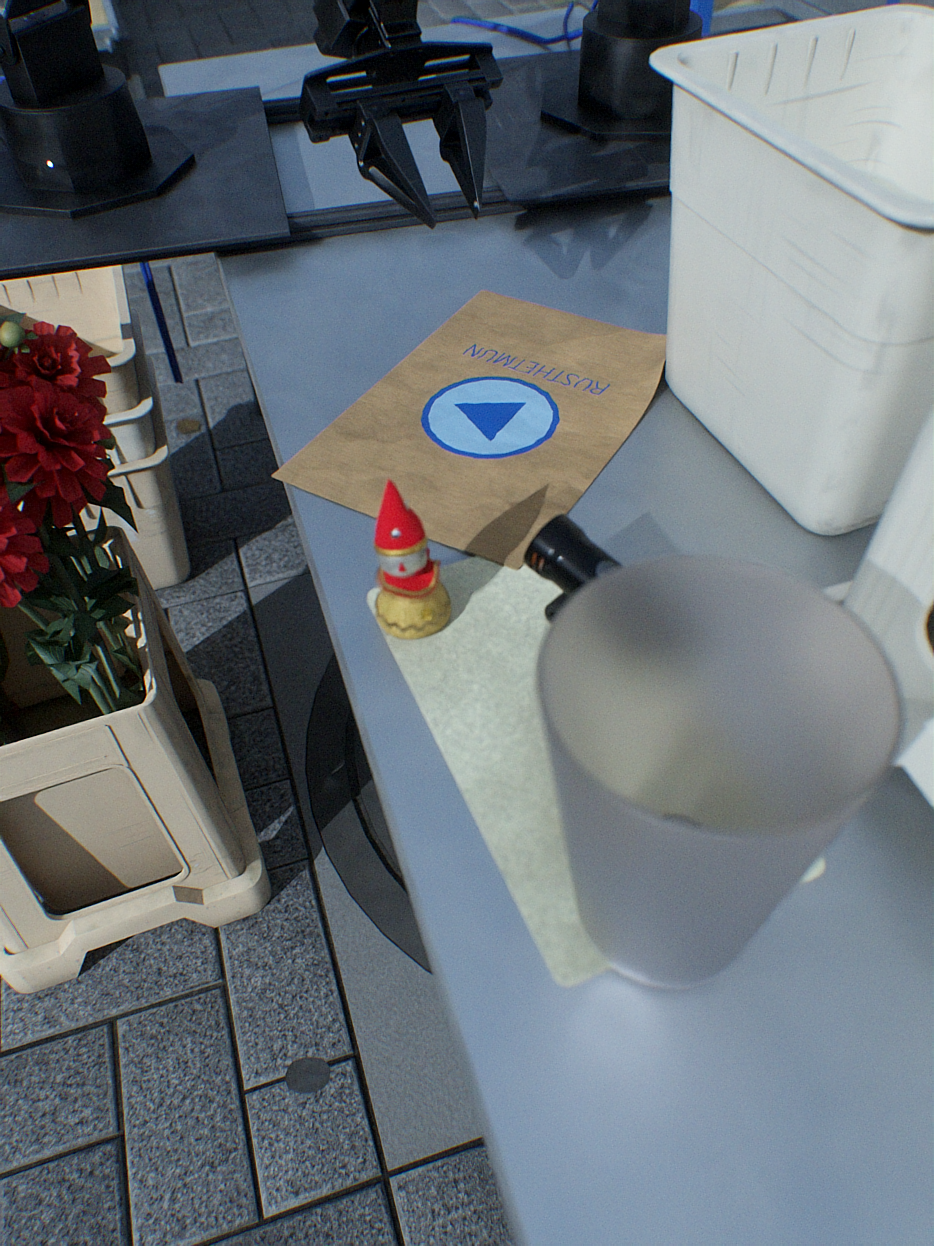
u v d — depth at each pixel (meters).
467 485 0.679
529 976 0.444
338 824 1.099
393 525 0.534
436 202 0.939
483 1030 0.429
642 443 0.707
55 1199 0.853
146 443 1.184
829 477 0.592
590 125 1.014
